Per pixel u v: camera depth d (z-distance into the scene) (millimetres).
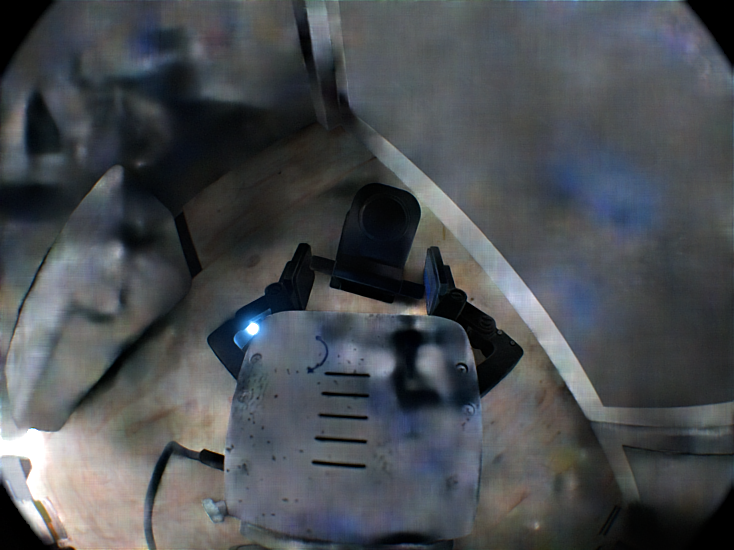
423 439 74
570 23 87
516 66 167
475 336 134
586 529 245
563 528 265
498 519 306
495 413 382
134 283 323
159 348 431
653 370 174
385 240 167
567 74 129
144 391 399
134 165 362
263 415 80
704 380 87
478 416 83
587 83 119
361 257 173
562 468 327
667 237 120
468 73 220
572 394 378
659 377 164
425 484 62
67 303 224
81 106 173
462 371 97
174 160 434
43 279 235
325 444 72
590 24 73
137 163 365
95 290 259
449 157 354
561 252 268
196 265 501
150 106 297
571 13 78
